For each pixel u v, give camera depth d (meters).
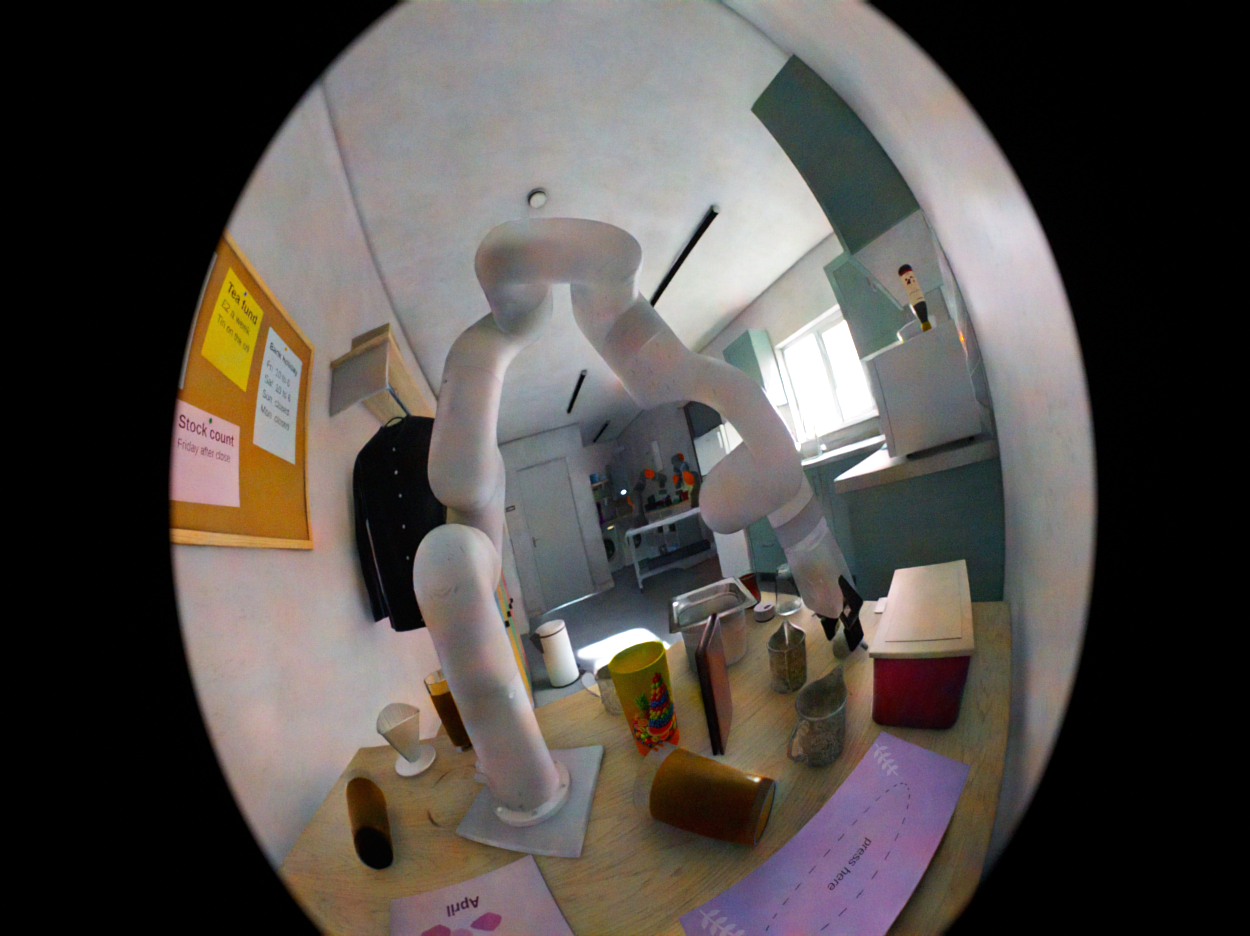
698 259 2.089
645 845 0.212
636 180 1.245
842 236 0.563
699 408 4.625
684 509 4.888
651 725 0.344
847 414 2.322
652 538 6.078
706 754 0.322
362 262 0.753
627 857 0.201
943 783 0.066
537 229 0.244
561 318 2.374
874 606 0.423
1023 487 0.116
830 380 2.400
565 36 0.374
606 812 0.269
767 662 0.462
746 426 0.268
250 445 0.210
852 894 0.055
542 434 5.110
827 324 2.263
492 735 0.260
